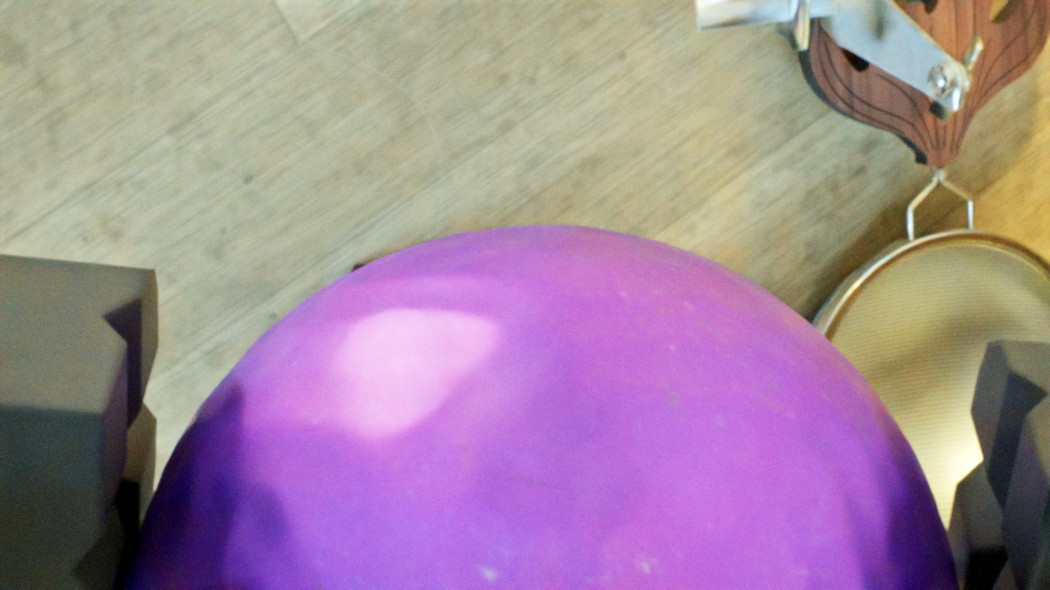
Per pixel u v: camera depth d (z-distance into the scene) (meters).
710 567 0.109
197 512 0.116
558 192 0.511
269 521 0.113
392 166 0.491
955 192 0.536
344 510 0.111
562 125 0.505
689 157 0.522
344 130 0.483
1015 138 0.561
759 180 0.533
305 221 0.487
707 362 0.115
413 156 0.492
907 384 0.571
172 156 0.469
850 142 0.540
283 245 0.487
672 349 0.114
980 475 0.133
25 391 0.114
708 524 0.110
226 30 0.463
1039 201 0.572
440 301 0.117
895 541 0.116
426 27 0.482
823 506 0.113
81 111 0.457
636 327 0.115
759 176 0.533
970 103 0.531
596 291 0.117
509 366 0.113
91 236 0.468
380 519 0.110
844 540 0.113
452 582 0.108
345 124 0.483
